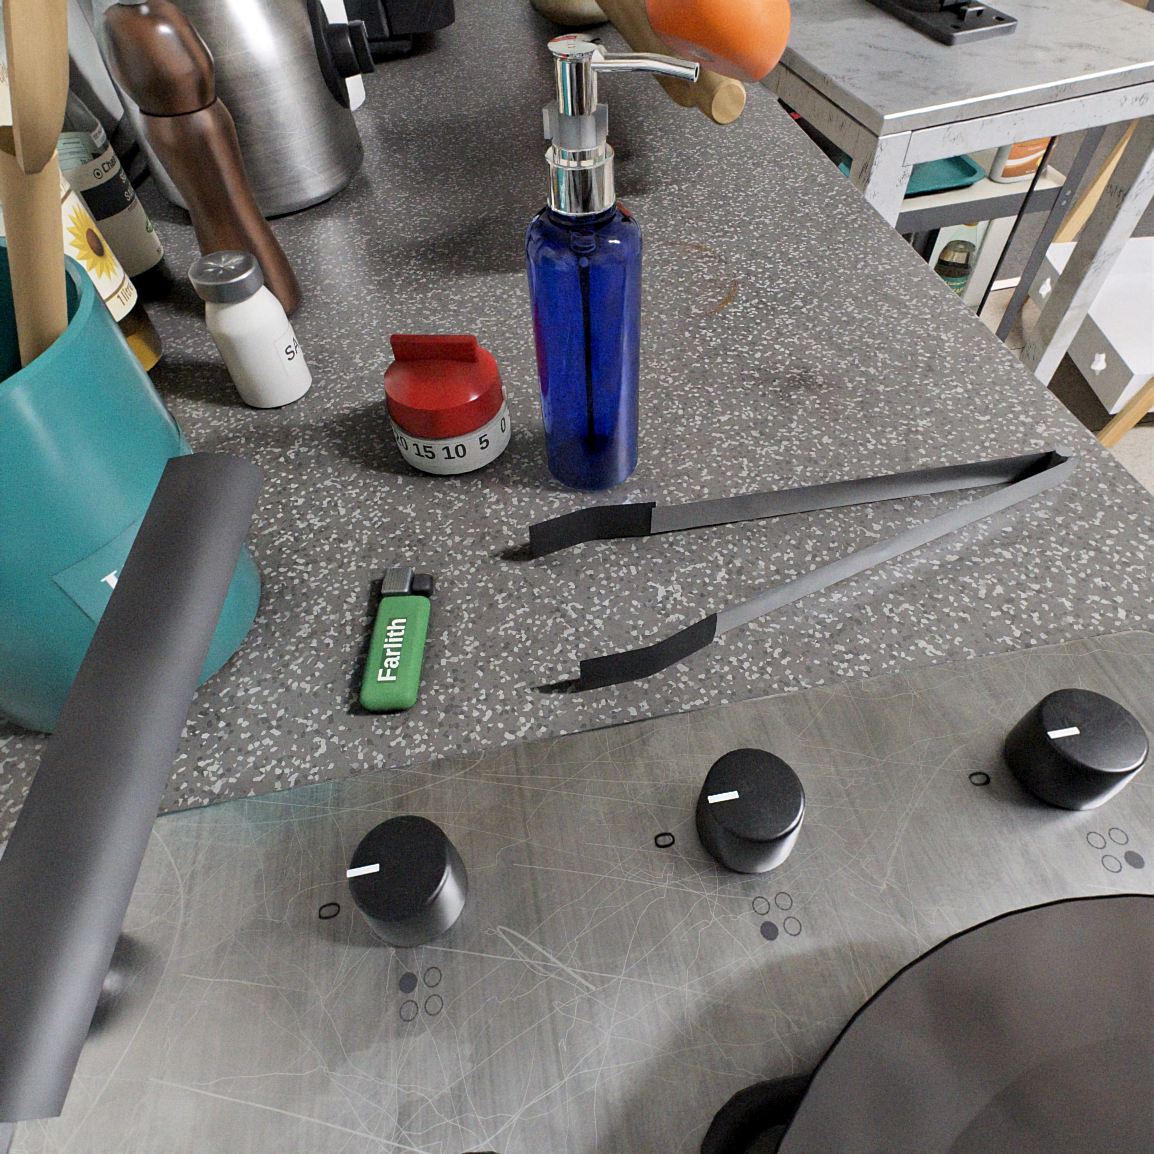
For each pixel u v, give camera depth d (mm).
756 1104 210
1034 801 276
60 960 129
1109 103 730
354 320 511
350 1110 227
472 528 384
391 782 292
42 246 207
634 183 621
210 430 443
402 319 510
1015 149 1398
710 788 255
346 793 290
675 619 342
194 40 410
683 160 644
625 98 735
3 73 374
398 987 247
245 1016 244
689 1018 238
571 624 343
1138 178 801
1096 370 1698
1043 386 433
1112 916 204
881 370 450
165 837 283
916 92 705
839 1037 187
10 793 304
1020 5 829
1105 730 263
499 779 290
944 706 302
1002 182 1443
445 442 389
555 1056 233
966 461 398
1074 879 259
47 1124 230
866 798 279
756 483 395
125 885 139
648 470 405
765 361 461
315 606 356
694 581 355
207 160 438
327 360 483
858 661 323
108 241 498
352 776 295
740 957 248
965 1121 183
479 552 373
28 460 231
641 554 367
